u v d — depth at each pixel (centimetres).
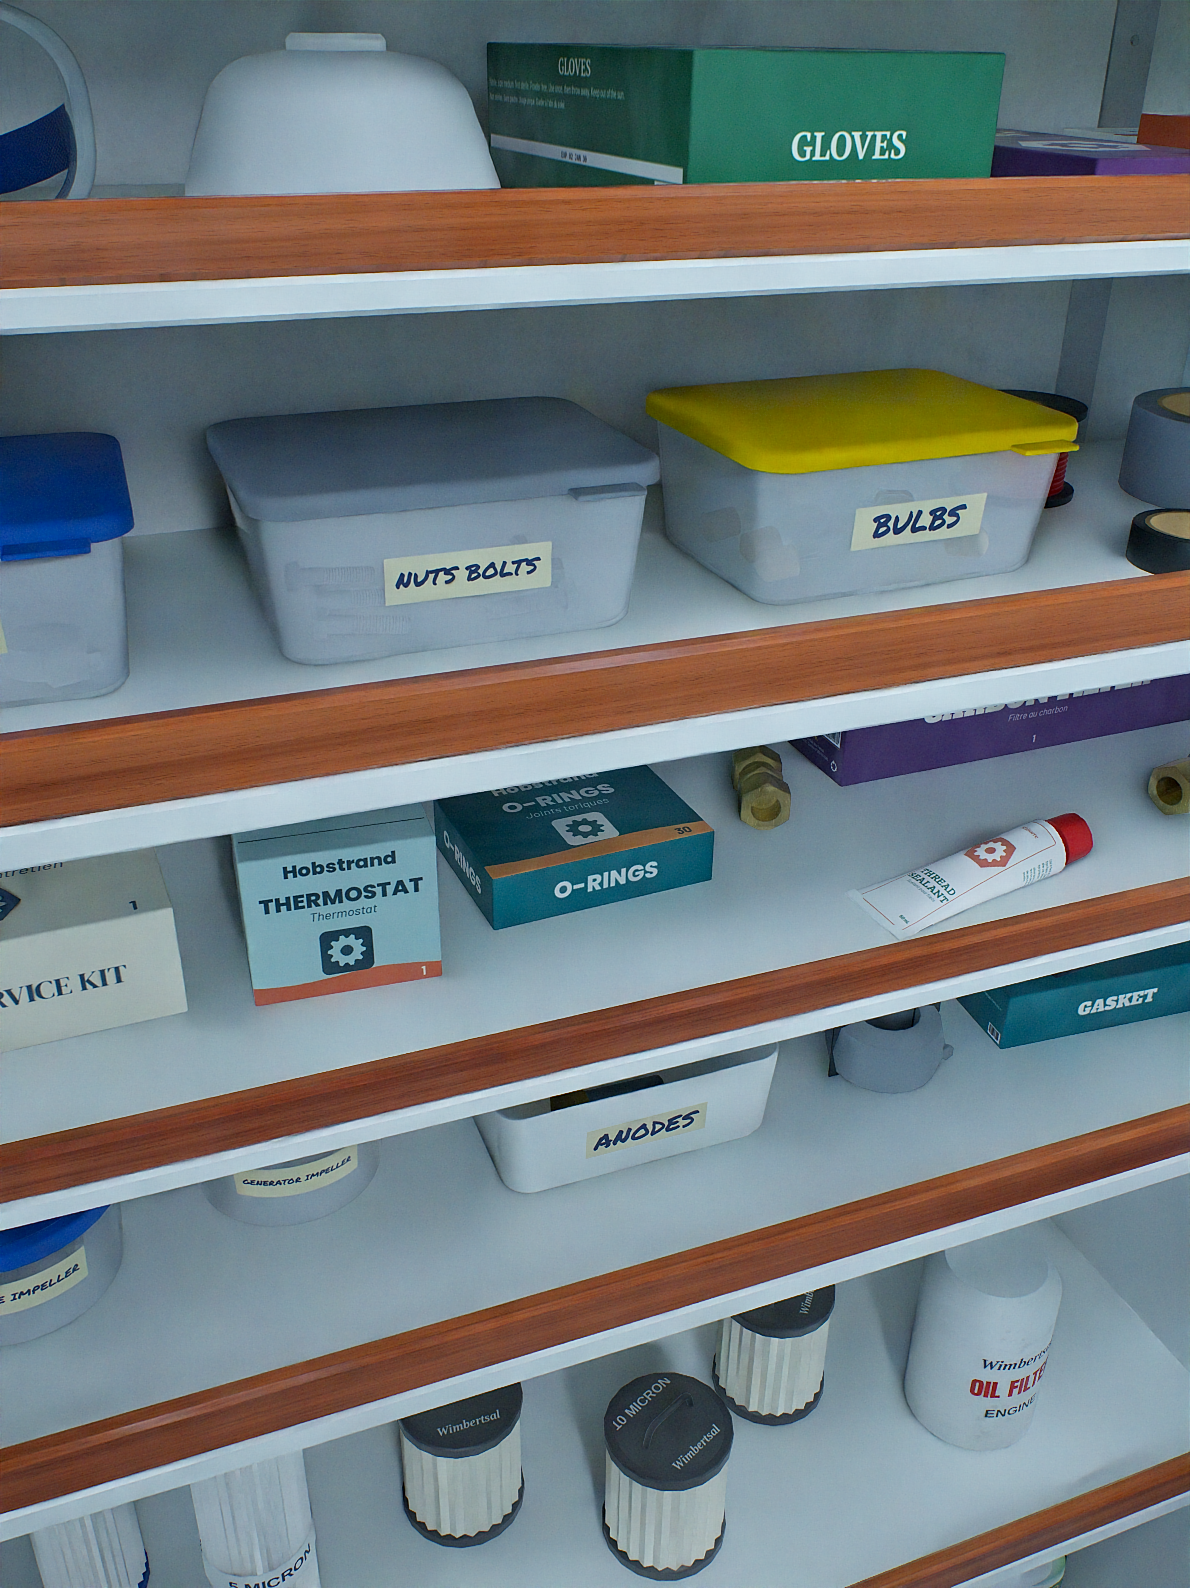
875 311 81.9
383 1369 63.2
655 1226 73.9
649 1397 92.9
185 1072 59.0
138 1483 60.9
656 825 71.8
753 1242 69.1
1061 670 59.2
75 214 38.5
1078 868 74.4
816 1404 103.8
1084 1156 75.5
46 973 59.0
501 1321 64.8
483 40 67.8
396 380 73.6
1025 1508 97.1
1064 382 88.7
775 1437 101.8
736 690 53.6
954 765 84.8
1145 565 69.2
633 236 44.3
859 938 68.4
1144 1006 89.3
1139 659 60.5
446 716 49.6
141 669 57.2
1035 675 58.8
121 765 46.0
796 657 53.9
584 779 76.1
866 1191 76.4
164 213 39.3
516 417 63.9
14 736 44.9
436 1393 65.2
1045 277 50.5
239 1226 73.5
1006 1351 95.5
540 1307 65.5
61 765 45.3
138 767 46.3
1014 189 48.4
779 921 69.6
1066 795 81.6
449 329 73.5
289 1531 78.9
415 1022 62.2
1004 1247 98.3
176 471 71.7
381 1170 77.3
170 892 71.2
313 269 41.4
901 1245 73.2
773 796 76.5
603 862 69.4
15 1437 62.3
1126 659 60.2
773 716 54.8
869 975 63.2
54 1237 64.2
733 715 54.2
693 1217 74.5
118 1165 53.1
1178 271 52.5
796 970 62.2
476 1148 78.9
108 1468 59.9
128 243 39.3
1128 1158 77.1
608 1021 59.0
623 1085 81.0
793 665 54.0
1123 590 58.6
